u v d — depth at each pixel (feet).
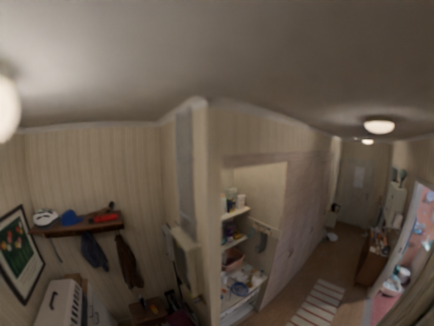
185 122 2.721
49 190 2.550
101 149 3.504
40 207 2.325
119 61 0.927
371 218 8.923
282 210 4.163
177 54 0.987
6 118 0.389
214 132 2.384
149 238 4.548
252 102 2.434
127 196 4.065
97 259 3.068
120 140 3.815
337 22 0.429
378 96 1.121
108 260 3.647
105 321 2.516
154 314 3.683
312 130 5.061
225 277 4.316
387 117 1.737
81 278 2.824
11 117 0.435
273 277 4.746
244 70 1.288
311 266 7.315
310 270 6.993
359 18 0.327
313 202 6.165
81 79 1.006
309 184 5.406
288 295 5.561
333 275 5.931
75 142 3.010
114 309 3.516
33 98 0.894
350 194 11.149
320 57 0.843
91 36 0.527
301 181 4.784
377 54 0.504
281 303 5.146
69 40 0.463
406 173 3.404
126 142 3.928
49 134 2.467
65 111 1.783
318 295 4.930
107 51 0.744
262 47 0.881
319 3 0.356
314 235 7.661
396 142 5.317
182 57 1.040
